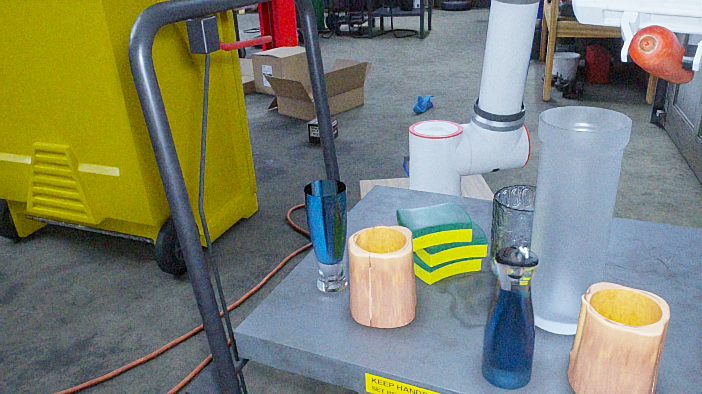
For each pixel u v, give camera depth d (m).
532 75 4.187
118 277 1.923
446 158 1.211
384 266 0.631
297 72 3.995
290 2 4.659
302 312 0.700
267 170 2.738
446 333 0.651
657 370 0.526
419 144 1.213
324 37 6.110
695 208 2.169
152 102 0.618
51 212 1.925
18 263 2.041
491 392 0.564
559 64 3.946
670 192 2.306
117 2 1.555
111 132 1.728
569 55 4.067
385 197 0.990
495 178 2.520
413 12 5.758
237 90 2.087
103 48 1.572
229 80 2.030
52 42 1.665
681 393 0.549
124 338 1.623
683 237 0.817
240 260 1.987
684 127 2.645
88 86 1.684
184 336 1.600
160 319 1.698
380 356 0.621
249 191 2.245
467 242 0.736
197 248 0.690
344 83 3.472
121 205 1.821
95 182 1.823
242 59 4.427
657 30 0.500
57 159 1.842
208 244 0.722
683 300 0.683
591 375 0.531
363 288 0.649
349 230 0.887
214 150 2.055
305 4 0.902
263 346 0.663
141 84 0.609
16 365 1.536
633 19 0.559
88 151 1.804
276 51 3.982
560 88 3.769
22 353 1.581
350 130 3.227
